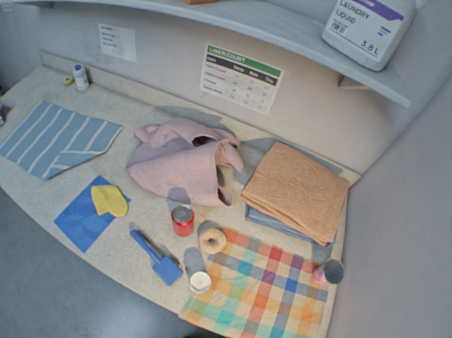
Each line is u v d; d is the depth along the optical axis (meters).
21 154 0.707
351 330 0.470
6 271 1.034
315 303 0.616
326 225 0.654
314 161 0.806
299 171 0.759
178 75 0.841
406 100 0.352
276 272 0.664
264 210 0.703
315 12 0.512
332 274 0.649
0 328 0.750
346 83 0.559
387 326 0.362
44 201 0.636
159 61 0.820
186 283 0.599
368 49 0.351
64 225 0.610
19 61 1.173
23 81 0.960
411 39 0.443
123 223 0.666
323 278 0.594
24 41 0.990
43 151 0.741
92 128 0.856
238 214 0.764
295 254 0.710
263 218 0.707
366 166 0.818
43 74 1.018
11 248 1.148
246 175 0.866
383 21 0.301
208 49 0.715
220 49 0.701
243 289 0.616
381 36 0.321
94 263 0.571
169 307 0.548
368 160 0.794
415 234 0.432
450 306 0.231
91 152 0.766
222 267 0.647
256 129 0.881
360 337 0.421
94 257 0.581
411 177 0.533
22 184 0.644
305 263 0.695
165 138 0.800
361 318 0.464
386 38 0.320
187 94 0.898
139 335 1.096
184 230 0.625
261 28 0.382
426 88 0.512
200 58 0.753
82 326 1.026
